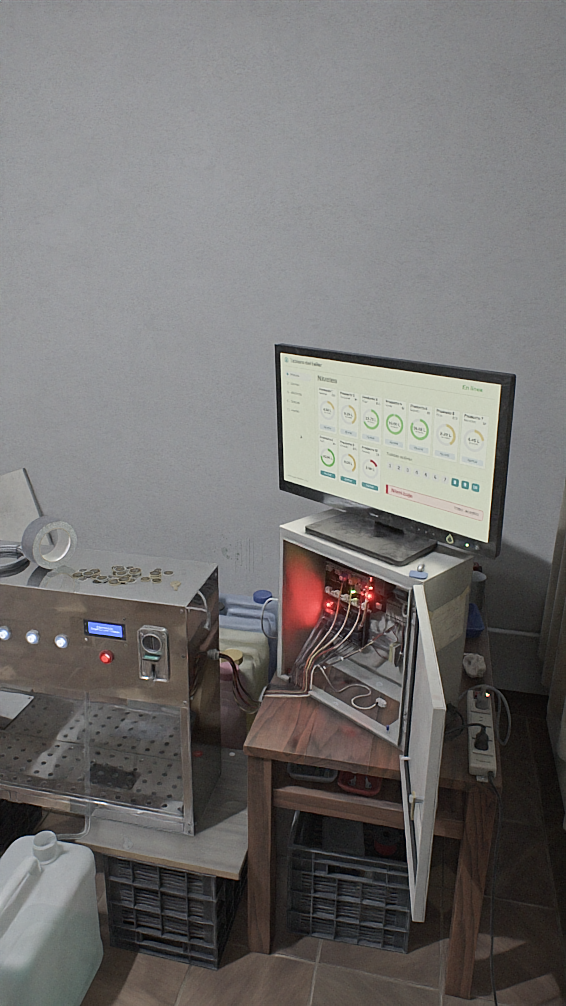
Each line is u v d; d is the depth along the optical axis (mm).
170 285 2397
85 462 2683
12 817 1948
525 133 2029
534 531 2385
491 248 2142
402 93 2066
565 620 1763
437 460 1388
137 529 2725
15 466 2758
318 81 2105
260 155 2205
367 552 1474
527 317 2181
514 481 2347
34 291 2513
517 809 2166
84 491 2724
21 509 2767
